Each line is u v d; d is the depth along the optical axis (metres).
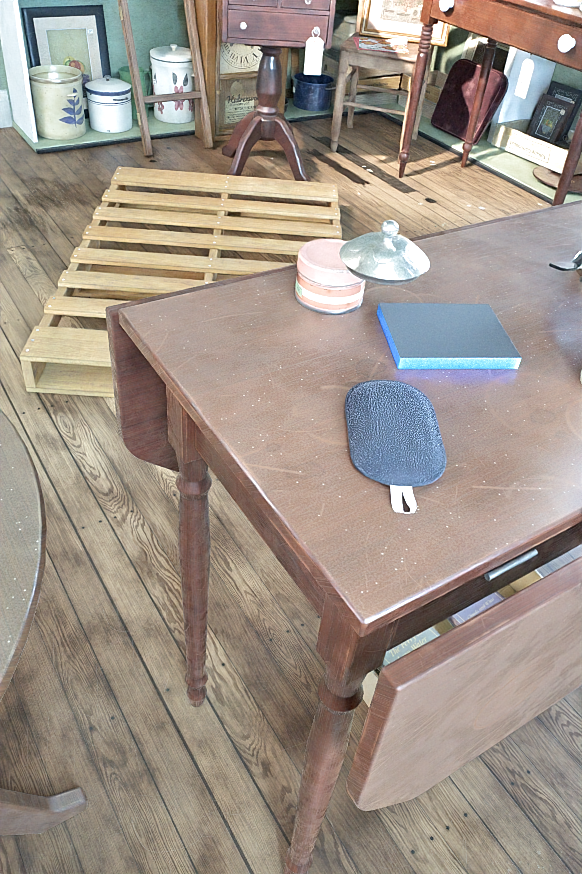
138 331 0.687
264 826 1.046
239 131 2.922
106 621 1.285
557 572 0.528
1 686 0.442
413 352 0.673
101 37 3.065
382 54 2.859
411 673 0.456
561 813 1.092
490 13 2.363
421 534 0.519
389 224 0.577
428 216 2.734
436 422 0.604
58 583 1.339
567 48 2.129
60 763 1.090
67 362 1.690
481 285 0.812
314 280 0.717
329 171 3.001
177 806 1.057
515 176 3.078
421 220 2.701
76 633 1.262
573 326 0.760
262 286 0.771
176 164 2.927
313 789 0.763
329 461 0.570
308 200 2.757
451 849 1.042
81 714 1.152
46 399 1.738
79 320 2.008
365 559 0.498
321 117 3.506
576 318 0.773
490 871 1.023
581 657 0.676
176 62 3.063
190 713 1.168
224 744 1.134
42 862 0.986
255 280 0.779
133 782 1.078
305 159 3.083
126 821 1.036
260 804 1.069
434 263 0.844
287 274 0.795
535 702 0.686
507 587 1.411
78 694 1.177
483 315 0.735
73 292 2.021
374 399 0.607
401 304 0.739
